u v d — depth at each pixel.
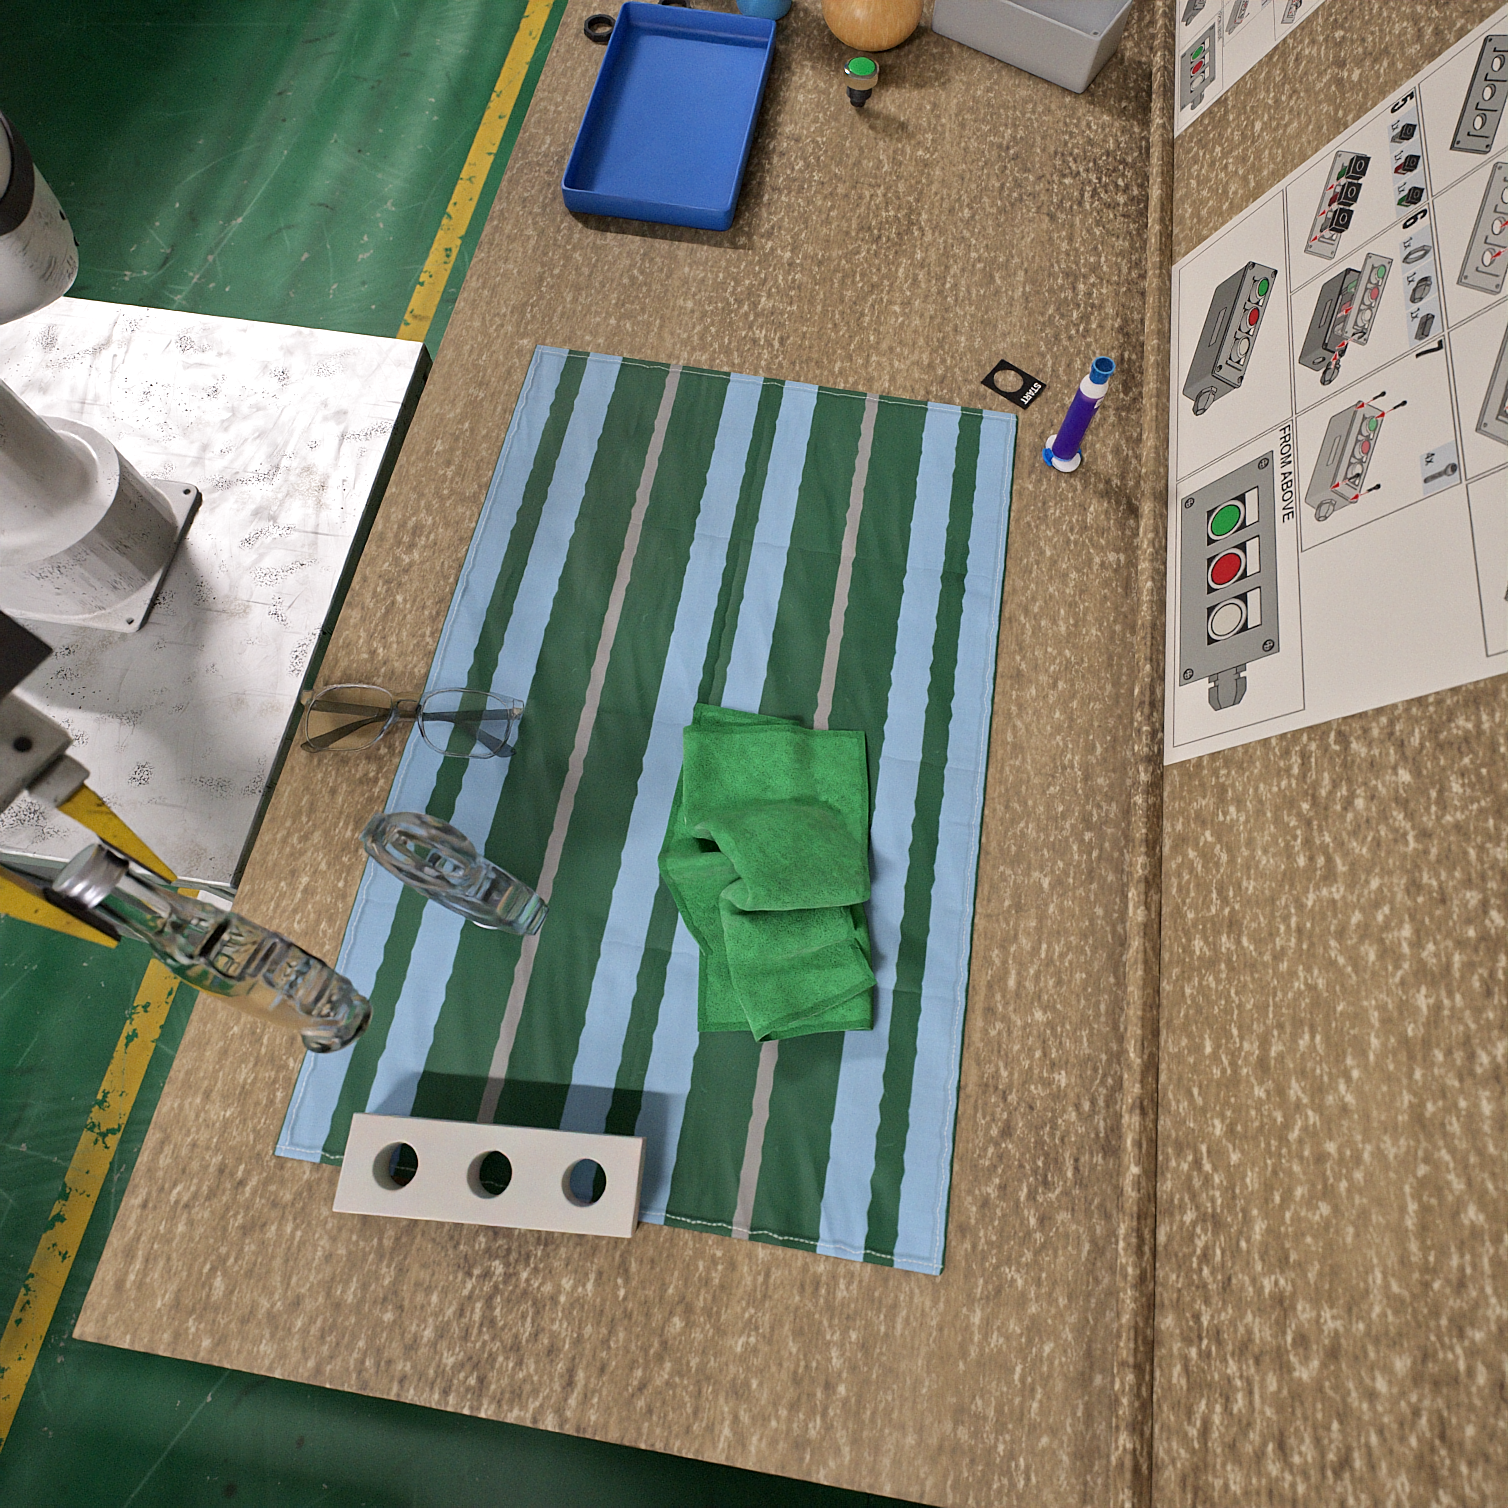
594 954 0.584
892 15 0.839
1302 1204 0.451
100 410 0.786
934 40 0.889
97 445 0.684
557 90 0.857
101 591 0.698
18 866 0.908
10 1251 1.230
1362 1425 0.403
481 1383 0.505
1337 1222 0.436
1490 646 0.455
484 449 0.717
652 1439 0.497
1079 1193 0.541
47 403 0.788
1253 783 0.545
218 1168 0.539
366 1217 0.532
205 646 0.711
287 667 0.706
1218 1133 0.498
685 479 0.708
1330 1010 0.468
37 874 0.932
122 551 0.689
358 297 1.805
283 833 0.609
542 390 0.736
